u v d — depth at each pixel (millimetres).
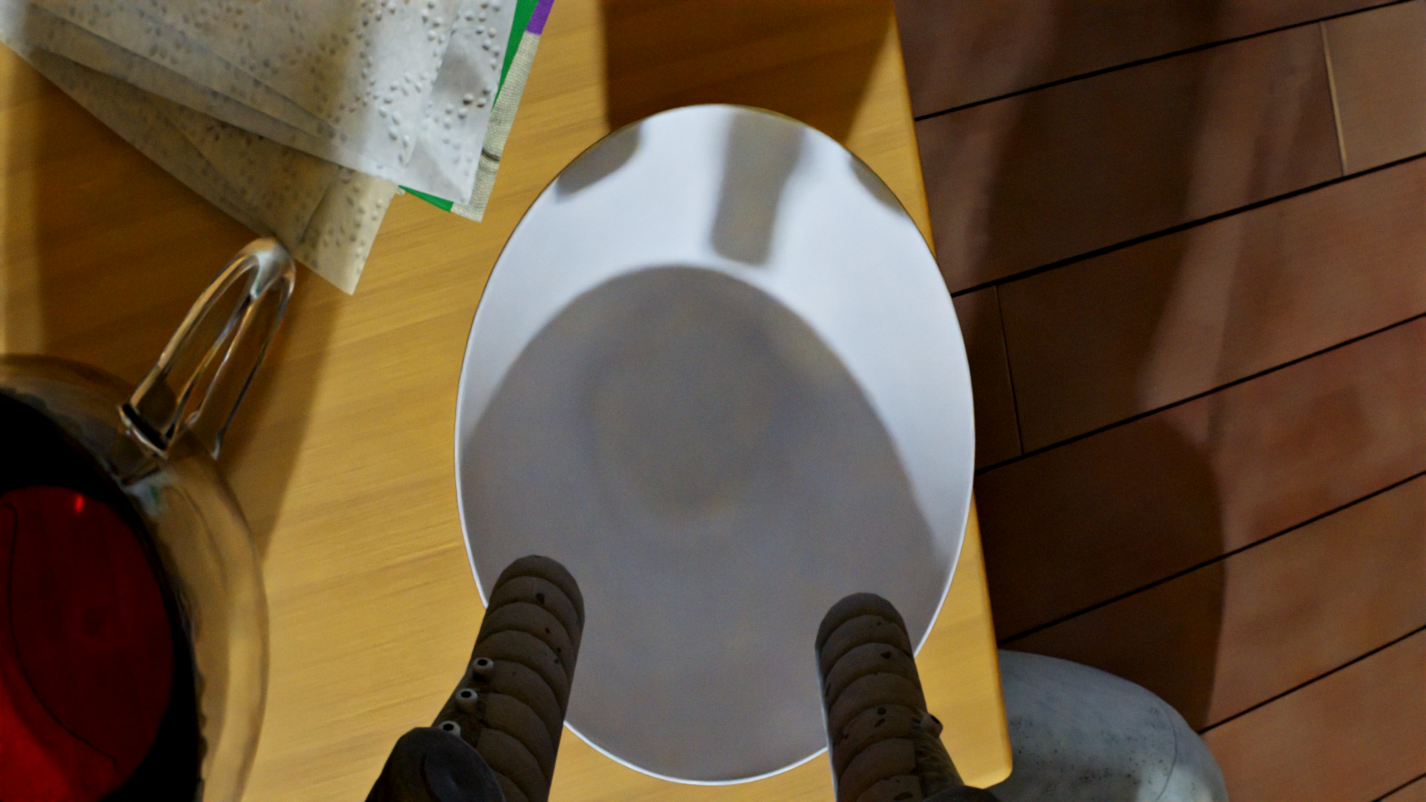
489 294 189
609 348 237
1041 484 1035
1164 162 1045
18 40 234
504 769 127
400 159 232
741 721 207
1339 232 1074
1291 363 1073
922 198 269
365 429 252
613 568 228
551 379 220
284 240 238
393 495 254
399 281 253
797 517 235
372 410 252
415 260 253
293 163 236
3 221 240
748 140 200
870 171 197
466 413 191
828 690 153
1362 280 1079
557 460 224
